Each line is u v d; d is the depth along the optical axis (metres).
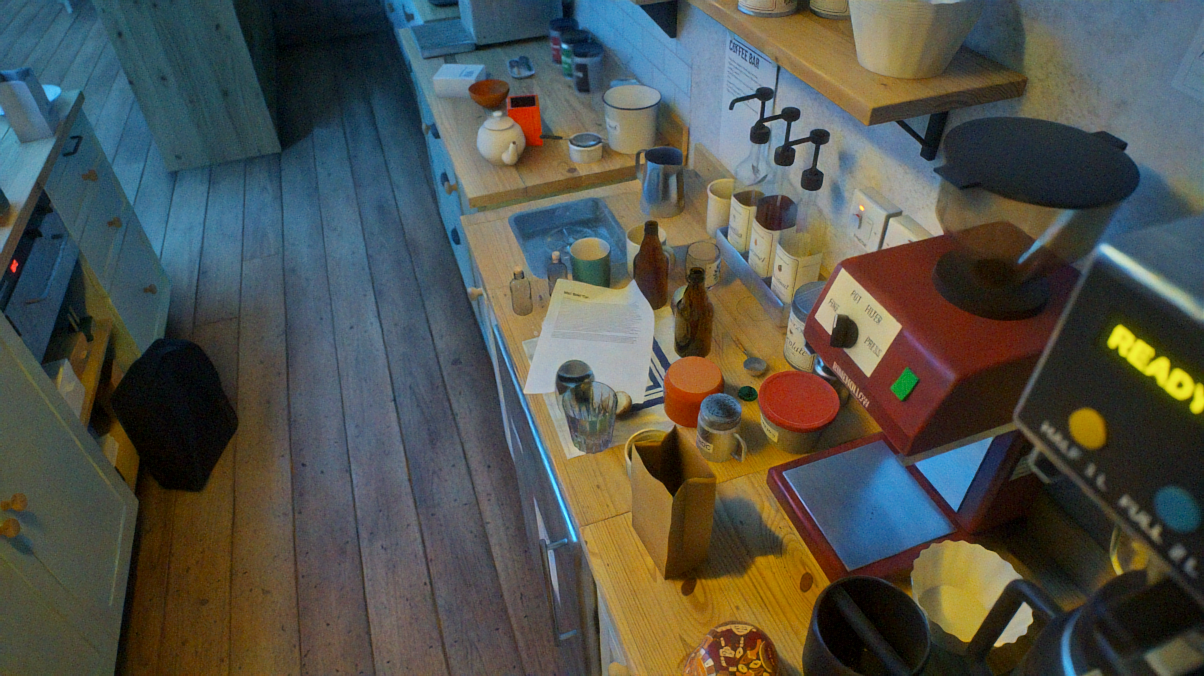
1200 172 0.715
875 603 0.895
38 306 1.798
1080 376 0.392
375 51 5.031
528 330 1.396
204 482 2.259
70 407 1.833
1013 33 0.884
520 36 2.521
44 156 2.011
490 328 1.872
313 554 2.069
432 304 2.908
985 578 0.947
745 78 1.522
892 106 0.829
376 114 4.258
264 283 3.045
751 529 1.054
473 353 2.685
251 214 3.464
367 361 2.669
